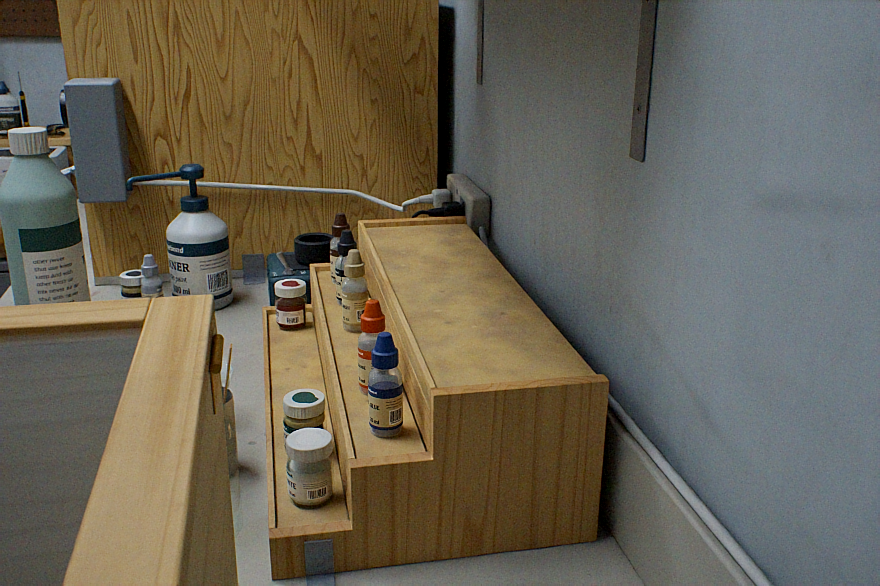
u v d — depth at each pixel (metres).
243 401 0.884
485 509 0.638
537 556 0.652
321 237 1.109
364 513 0.619
